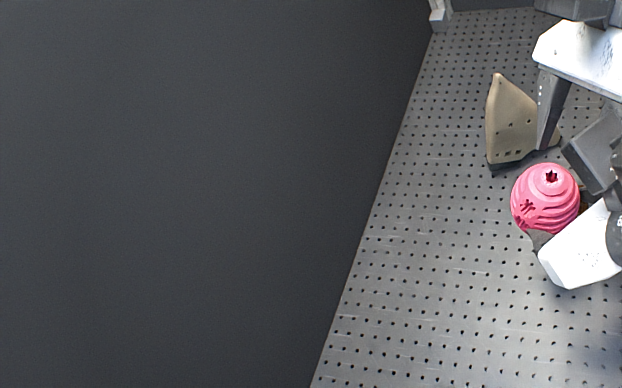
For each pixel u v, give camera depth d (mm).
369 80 686
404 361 578
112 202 328
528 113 597
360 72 658
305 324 565
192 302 400
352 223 663
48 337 293
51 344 295
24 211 277
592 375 527
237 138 439
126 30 330
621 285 579
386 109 747
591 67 323
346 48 618
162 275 370
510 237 645
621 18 294
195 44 387
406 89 821
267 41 470
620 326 551
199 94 394
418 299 621
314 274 577
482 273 623
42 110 283
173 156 373
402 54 795
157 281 366
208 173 408
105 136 320
